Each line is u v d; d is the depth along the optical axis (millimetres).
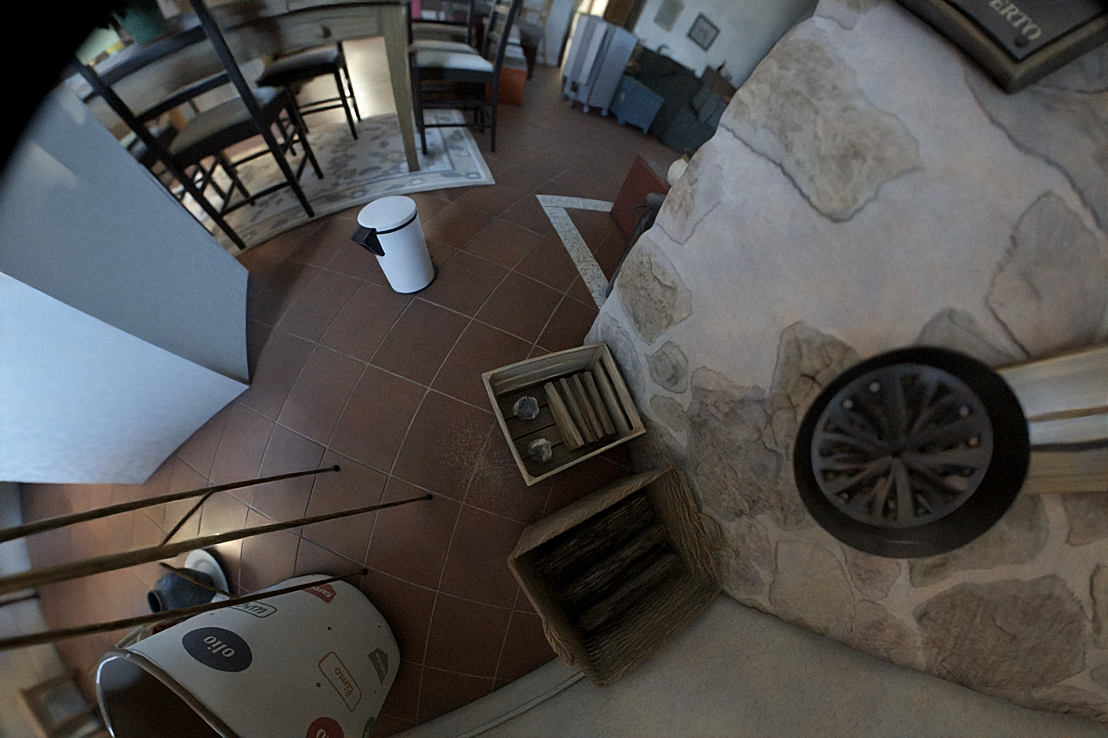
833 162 86
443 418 588
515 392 656
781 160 121
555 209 779
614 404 702
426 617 513
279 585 249
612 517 572
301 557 358
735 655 446
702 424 476
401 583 496
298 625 206
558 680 558
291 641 172
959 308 74
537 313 726
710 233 259
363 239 276
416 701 442
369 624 379
